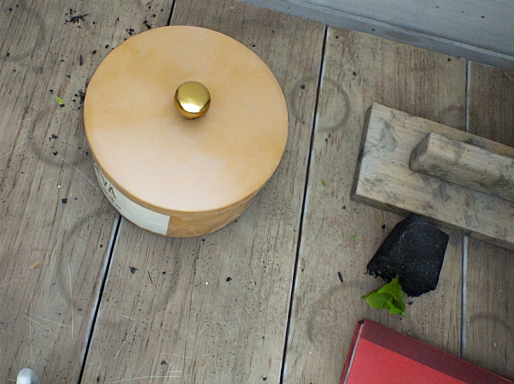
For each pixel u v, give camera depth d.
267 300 0.463
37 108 0.481
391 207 0.498
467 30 0.626
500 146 0.535
